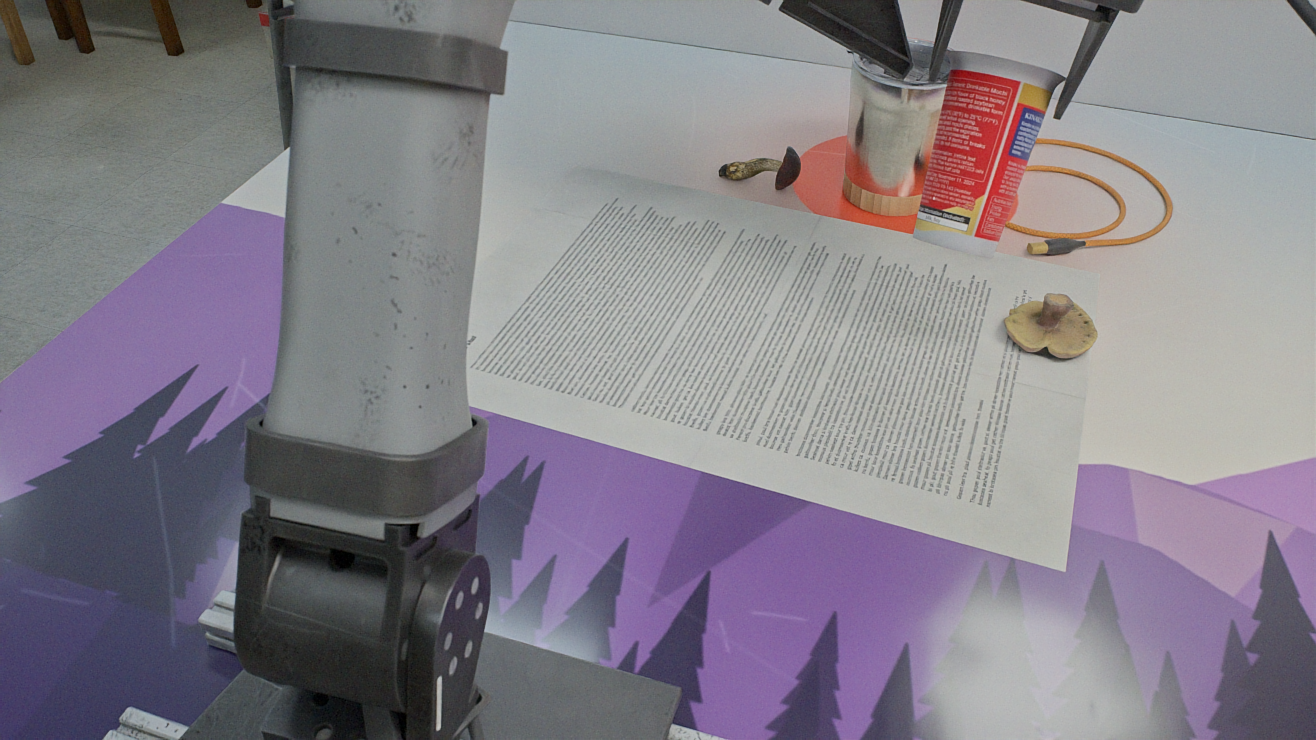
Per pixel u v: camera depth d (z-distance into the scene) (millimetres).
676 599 536
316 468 318
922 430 635
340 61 298
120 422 630
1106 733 480
